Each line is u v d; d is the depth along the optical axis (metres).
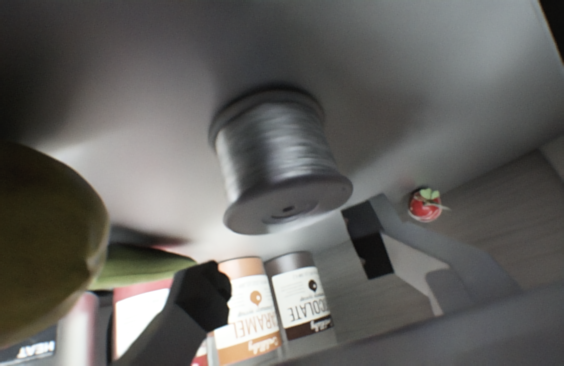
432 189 0.362
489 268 0.055
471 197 0.387
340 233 0.448
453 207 0.403
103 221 0.108
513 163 0.355
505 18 0.133
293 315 0.436
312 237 0.422
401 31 0.124
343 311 0.531
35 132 0.120
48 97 0.107
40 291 0.082
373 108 0.169
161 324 0.083
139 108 0.123
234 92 0.129
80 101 0.112
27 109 0.109
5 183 0.084
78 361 0.272
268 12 0.100
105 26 0.091
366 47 0.126
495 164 0.337
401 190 0.331
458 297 0.053
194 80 0.118
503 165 0.363
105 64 0.102
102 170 0.154
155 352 0.081
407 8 0.114
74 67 0.100
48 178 0.094
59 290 0.086
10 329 0.083
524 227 0.342
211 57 0.110
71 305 0.098
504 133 0.259
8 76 0.096
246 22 0.102
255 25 0.103
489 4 0.123
